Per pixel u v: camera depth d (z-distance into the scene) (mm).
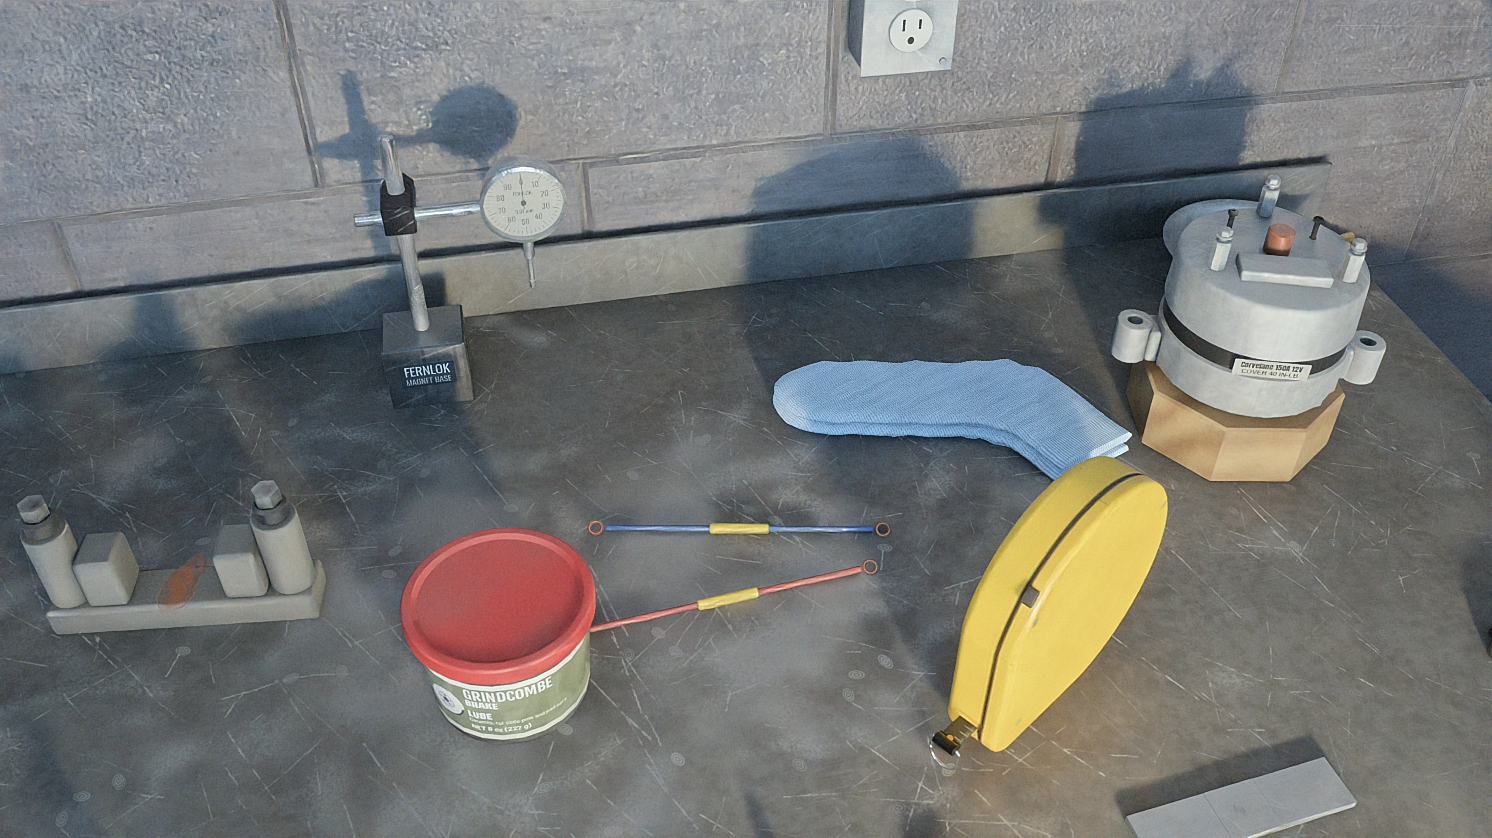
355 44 926
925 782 738
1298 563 865
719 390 1003
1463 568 861
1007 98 1063
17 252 972
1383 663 800
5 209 948
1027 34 1029
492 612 732
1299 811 716
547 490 919
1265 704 778
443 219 1030
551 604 737
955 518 898
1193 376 898
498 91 972
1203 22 1053
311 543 879
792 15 980
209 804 724
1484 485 922
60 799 725
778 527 884
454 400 990
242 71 920
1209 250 880
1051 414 957
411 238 918
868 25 949
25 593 843
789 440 959
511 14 936
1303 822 715
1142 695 783
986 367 998
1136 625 825
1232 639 816
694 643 815
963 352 1039
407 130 977
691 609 832
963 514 901
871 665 802
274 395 998
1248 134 1134
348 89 946
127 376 1016
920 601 841
